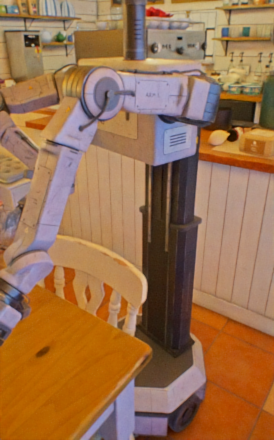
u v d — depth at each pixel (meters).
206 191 1.822
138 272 0.943
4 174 2.653
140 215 2.148
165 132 0.914
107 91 0.616
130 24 0.916
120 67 0.916
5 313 0.609
